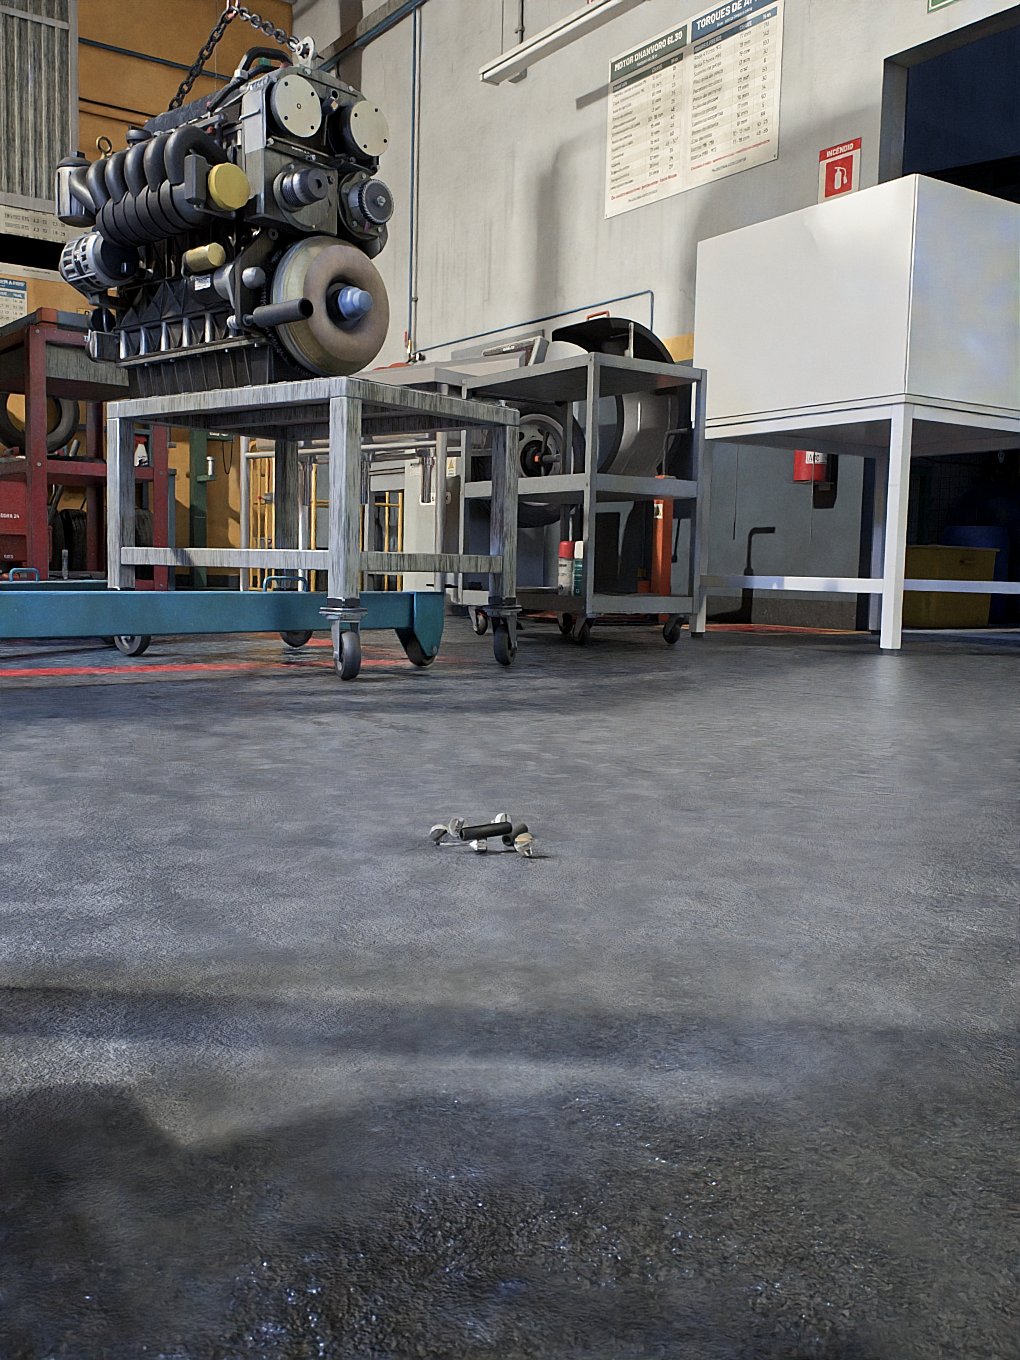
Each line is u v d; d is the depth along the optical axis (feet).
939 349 11.442
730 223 18.256
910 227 11.131
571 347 21.532
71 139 23.378
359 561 7.830
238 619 7.722
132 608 7.195
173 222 8.310
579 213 21.226
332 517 7.760
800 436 14.307
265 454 16.374
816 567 17.100
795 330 12.353
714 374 13.375
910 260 11.144
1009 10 14.477
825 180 16.738
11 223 27.090
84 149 27.854
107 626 7.092
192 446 29.341
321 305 8.254
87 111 27.658
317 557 7.888
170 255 9.280
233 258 8.692
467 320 24.269
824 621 17.008
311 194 7.972
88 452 14.271
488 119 23.437
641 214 19.894
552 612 16.894
